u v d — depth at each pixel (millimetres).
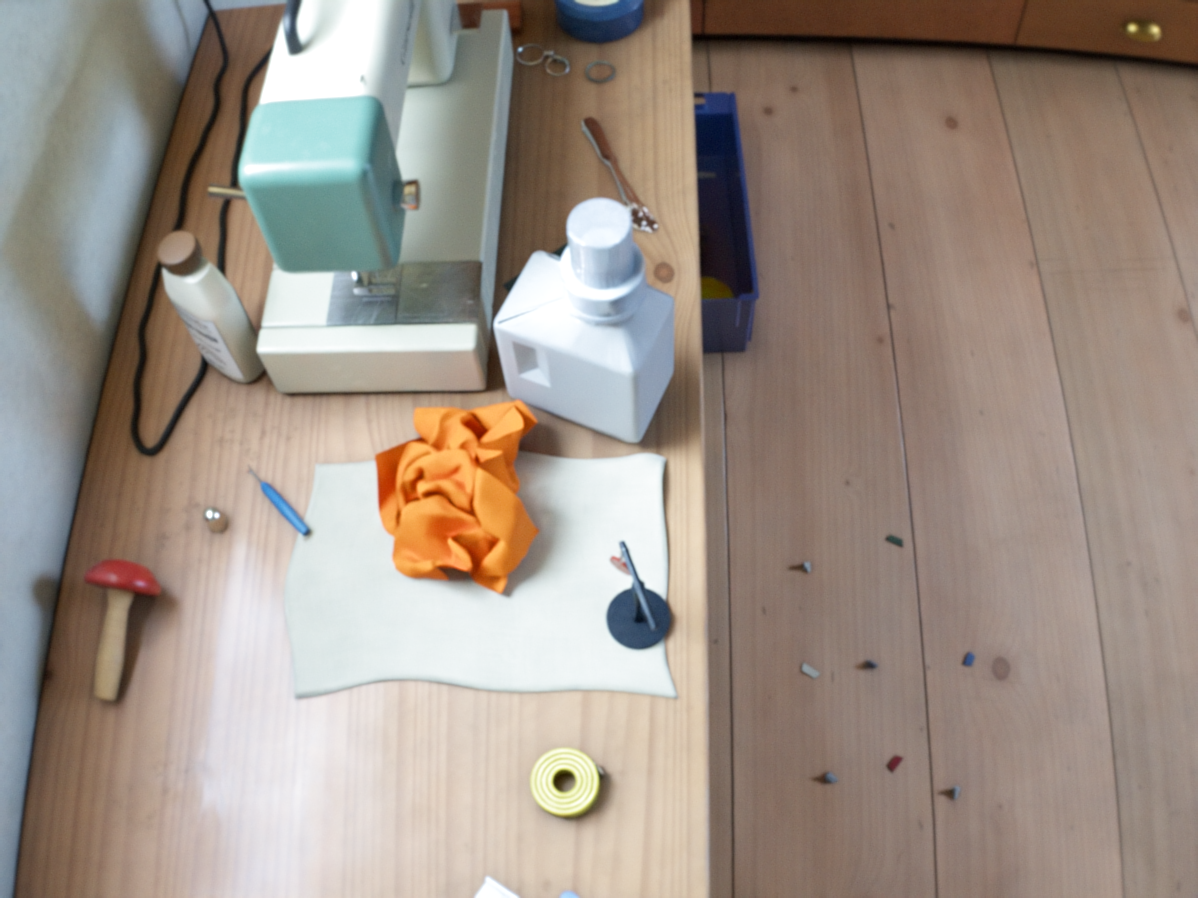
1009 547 1738
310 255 876
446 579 941
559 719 896
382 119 827
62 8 929
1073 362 1875
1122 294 1931
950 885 1522
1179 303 1918
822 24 2103
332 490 991
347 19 865
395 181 866
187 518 987
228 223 1129
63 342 977
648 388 931
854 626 1697
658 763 877
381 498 976
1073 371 1867
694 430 1000
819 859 1551
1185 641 1651
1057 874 1515
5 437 879
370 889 844
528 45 1213
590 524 966
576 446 999
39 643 929
